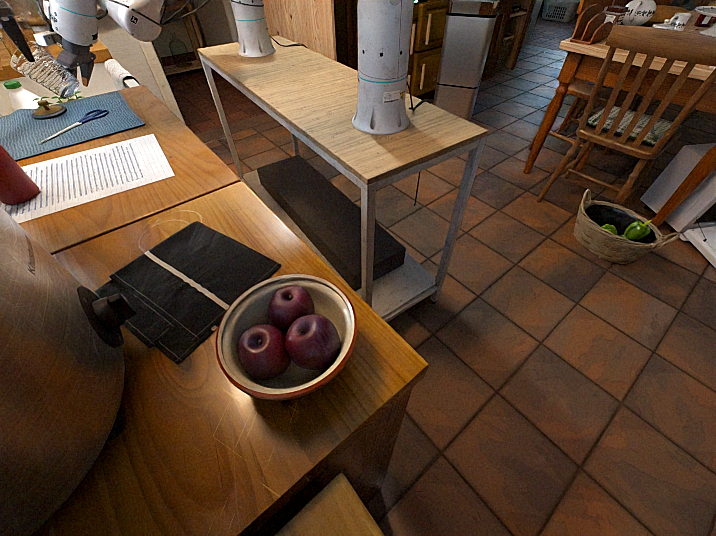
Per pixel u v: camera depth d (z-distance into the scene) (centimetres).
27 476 21.1
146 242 46.5
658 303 141.4
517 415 110.2
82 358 25.6
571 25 509.9
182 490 26.1
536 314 138.2
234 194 54.5
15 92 101.6
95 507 25.4
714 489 95.2
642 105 136.1
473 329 133.5
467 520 91.0
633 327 133.3
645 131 141.1
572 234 172.8
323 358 28.4
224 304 38.5
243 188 55.7
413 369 33.0
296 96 101.7
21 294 21.5
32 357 21.2
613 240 147.6
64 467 23.4
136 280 41.0
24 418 20.4
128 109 79.2
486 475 98.3
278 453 27.9
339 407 30.5
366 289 98.0
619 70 153.1
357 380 32.3
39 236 47.7
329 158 79.9
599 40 157.5
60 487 23.5
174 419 29.9
